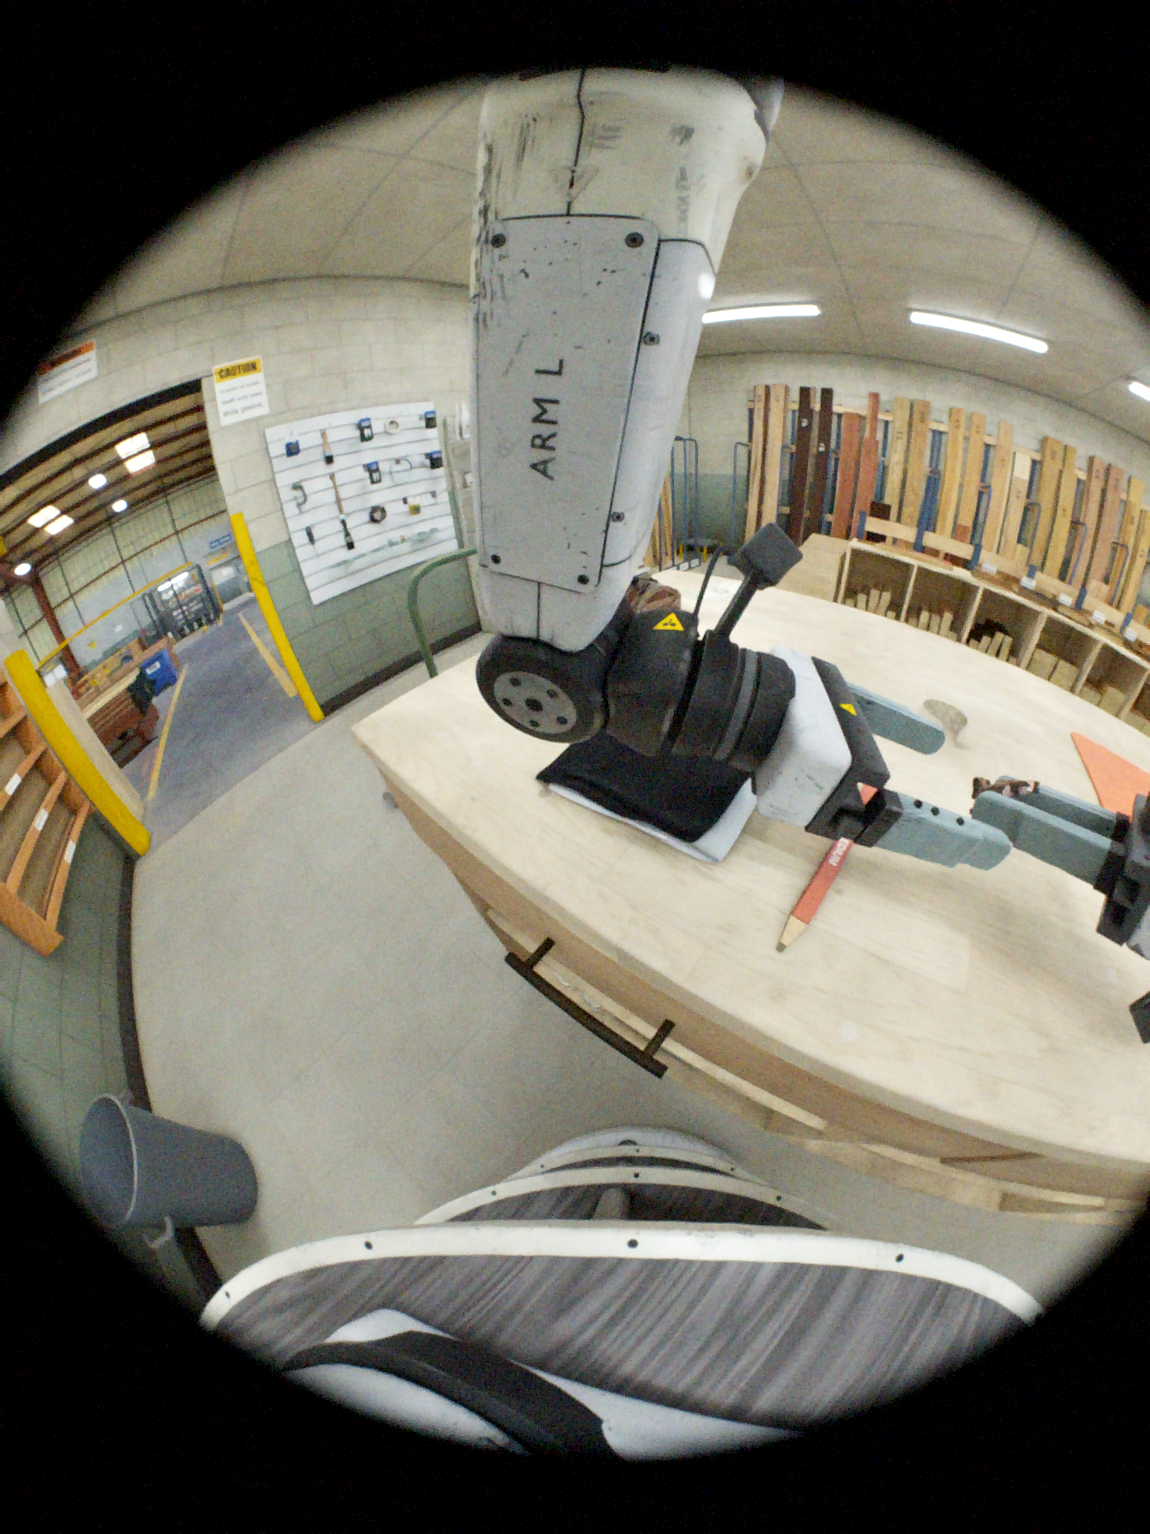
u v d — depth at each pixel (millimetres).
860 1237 79
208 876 1234
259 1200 347
